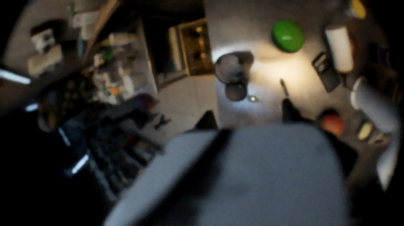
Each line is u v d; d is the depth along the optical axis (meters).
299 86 0.276
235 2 0.248
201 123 0.116
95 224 1.072
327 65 0.182
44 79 0.469
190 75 0.862
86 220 1.035
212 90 1.422
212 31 0.336
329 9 0.094
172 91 1.774
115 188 2.284
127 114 1.953
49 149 1.504
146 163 3.209
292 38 0.167
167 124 2.288
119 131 4.555
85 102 1.425
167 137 2.557
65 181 1.496
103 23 0.237
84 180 2.281
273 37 0.209
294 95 0.297
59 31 0.189
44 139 1.403
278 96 0.330
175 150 0.065
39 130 1.235
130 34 0.501
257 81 0.347
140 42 0.577
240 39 0.308
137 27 0.531
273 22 0.230
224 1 0.261
